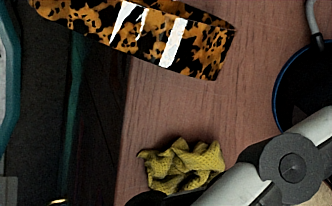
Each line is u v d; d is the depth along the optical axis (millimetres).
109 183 684
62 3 418
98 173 771
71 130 1184
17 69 1124
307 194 210
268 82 570
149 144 565
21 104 1414
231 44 474
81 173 959
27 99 1413
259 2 546
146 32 422
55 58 1398
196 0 535
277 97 564
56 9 419
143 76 546
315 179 212
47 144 1454
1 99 1129
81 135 1017
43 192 1487
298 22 559
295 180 210
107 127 723
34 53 1386
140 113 555
